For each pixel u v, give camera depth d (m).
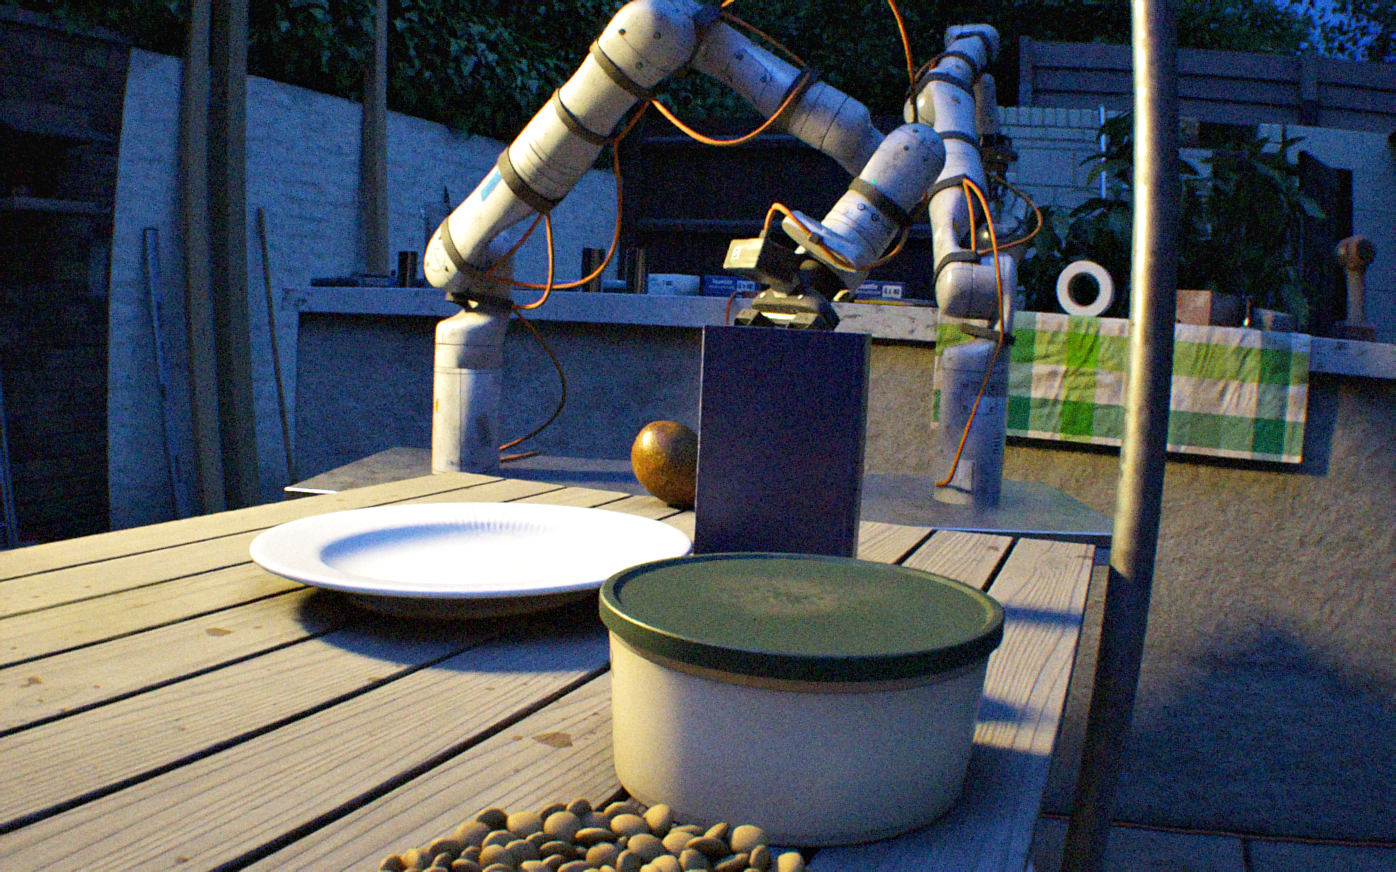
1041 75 5.973
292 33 3.982
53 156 3.082
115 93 3.293
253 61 4.016
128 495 3.550
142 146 3.450
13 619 0.521
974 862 0.345
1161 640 1.835
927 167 1.091
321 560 0.636
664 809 0.320
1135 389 0.867
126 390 3.513
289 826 0.342
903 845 0.360
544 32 5.616
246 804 0.354
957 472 1.373
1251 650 1.764
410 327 2.453
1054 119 5.834
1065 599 0.732
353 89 4.786
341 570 0.652
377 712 0.463
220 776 0.374
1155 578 1.834
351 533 0.715
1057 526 1.229
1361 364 1.626
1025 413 1.878
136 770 0.365
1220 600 1.784
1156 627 1.838
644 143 6.886
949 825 0.376
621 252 6.990
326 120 4.357
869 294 2.107
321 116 4.326
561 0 6.082
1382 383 1.638
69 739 0.381
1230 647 1.780
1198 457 1.791
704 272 6.840
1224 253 4.031
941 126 1.538
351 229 4.599
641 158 6.944
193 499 3.862
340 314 2.534
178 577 0.659
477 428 1.393
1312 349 1.663
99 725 0.401
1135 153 0.861
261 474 4.210
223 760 0.389
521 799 0.387
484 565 0.714
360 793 0.377
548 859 0.290
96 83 3.201
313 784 0.379
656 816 0.319
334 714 0.454
